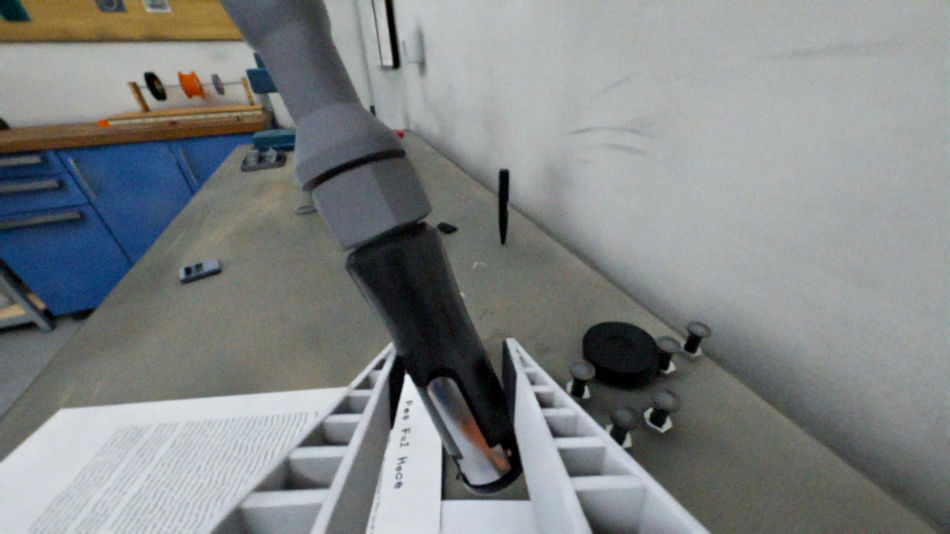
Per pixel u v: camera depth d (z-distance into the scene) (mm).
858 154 199
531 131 519
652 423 231
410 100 1204
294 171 111
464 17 646
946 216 175
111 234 1544
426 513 192
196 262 446
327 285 395
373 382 117
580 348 303
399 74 1273
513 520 186
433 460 218
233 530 65
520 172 581
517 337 316
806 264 234
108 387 277
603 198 406
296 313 353
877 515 191
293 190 680
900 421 208
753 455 221
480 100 664
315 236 503
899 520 189
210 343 318
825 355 236
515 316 342
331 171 108
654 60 305
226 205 617
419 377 124
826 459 218
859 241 207
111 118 1519
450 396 119
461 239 486
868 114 192
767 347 271
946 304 181
